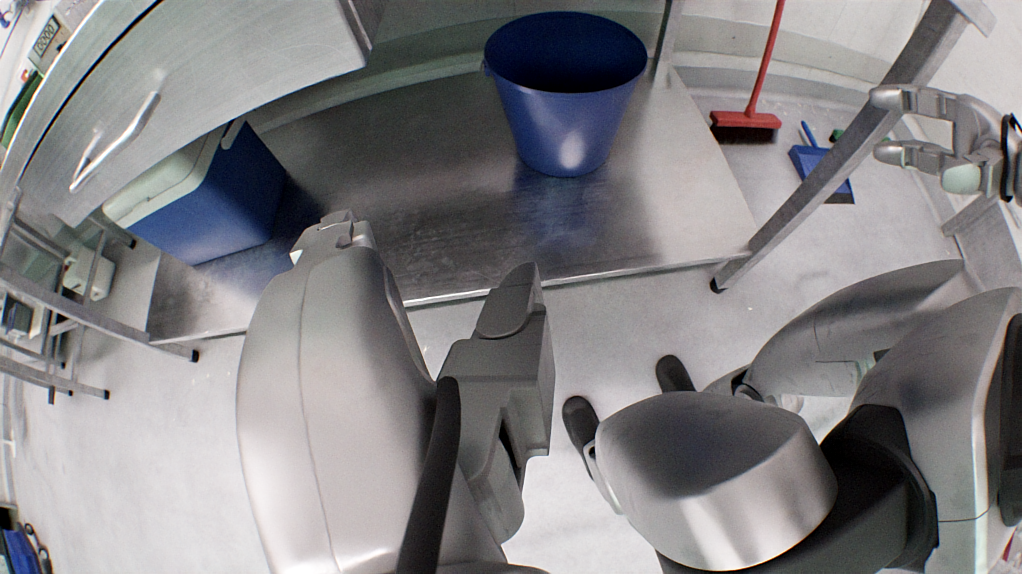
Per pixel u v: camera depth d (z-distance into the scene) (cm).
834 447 12.4
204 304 69.6
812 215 91.7
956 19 9.2
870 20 64.6
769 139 98.7
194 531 67.7
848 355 22.9
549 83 72.8
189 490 72.6
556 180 73.2
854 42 76.7
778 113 107.5
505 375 8.1
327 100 96.2
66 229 87.5
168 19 10.3
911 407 8.0
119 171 18.5
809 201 45.4
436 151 78.4
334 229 11.5
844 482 10.3
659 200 70.3
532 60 66.4
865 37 72.6
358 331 5.8
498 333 9.6
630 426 21.0
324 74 19.4
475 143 78.3
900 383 9.4
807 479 10.1
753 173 97.7
